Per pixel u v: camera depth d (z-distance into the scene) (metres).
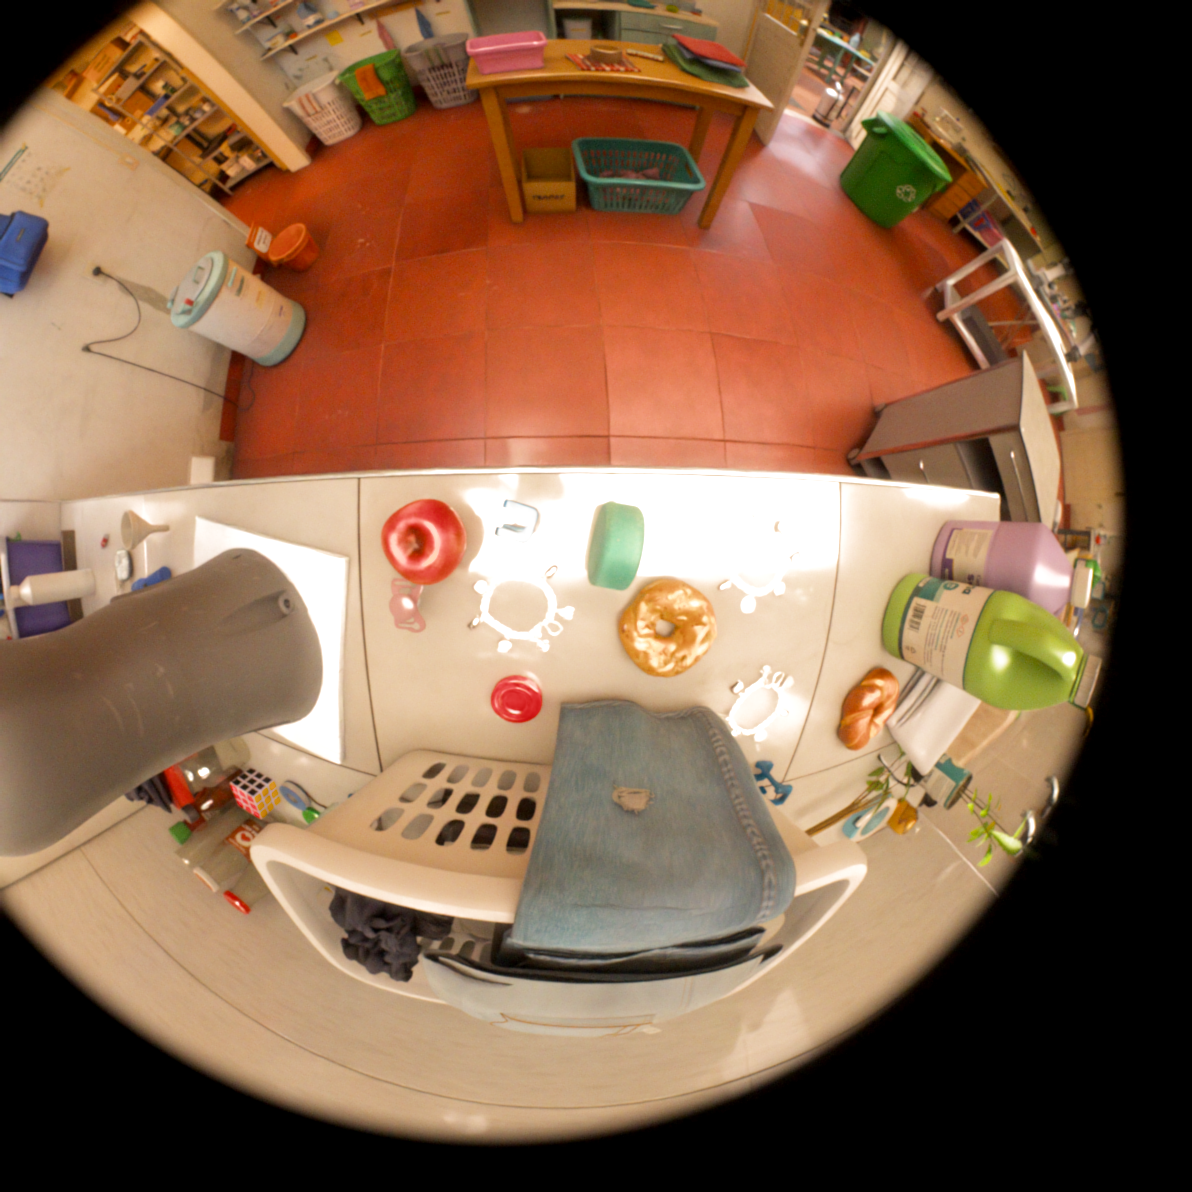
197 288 0.843
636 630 0.282
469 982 0.094
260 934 0.180
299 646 0.327
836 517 0.261
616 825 0.164
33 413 0.451
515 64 0.440
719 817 0.151
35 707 0.062
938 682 0.177
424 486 0.340
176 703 0.187
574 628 0.316
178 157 1.085
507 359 1.259
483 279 1.267
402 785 0.269
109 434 0.811
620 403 1.188
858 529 0.255
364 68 0.807
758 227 1.012
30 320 0.327
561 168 1.120
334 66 0.859
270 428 1.472
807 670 0.268
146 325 0.872
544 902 0.117
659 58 0.358
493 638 0.331
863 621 0.252
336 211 1.412
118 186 0.408
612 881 0.123
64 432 0.602
